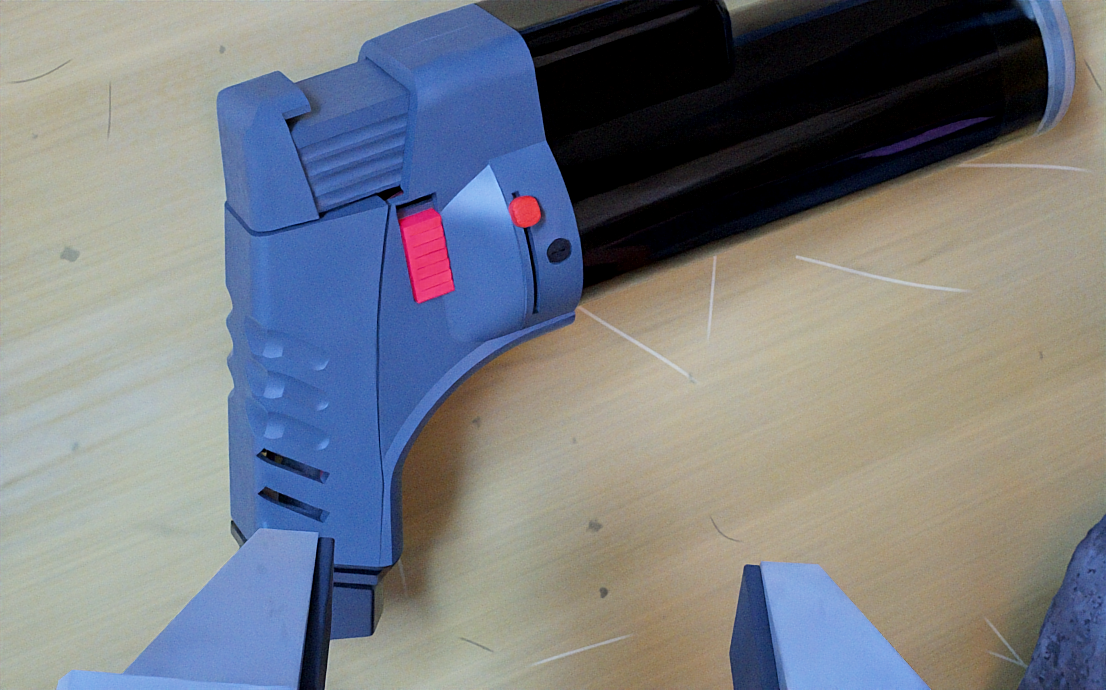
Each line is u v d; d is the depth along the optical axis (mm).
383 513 352
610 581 407
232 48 349
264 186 323
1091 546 430
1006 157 417
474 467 388
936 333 421
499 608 398
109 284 351
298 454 344
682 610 415
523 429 390
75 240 347
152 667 227
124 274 352
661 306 395
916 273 416
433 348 343
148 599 370
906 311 417
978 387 429
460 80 327
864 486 425
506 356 385
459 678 399
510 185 334
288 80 327
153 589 369
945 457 431
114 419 358
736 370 405
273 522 348
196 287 358
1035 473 442
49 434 354
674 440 404
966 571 441
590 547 403
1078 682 415
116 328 354
